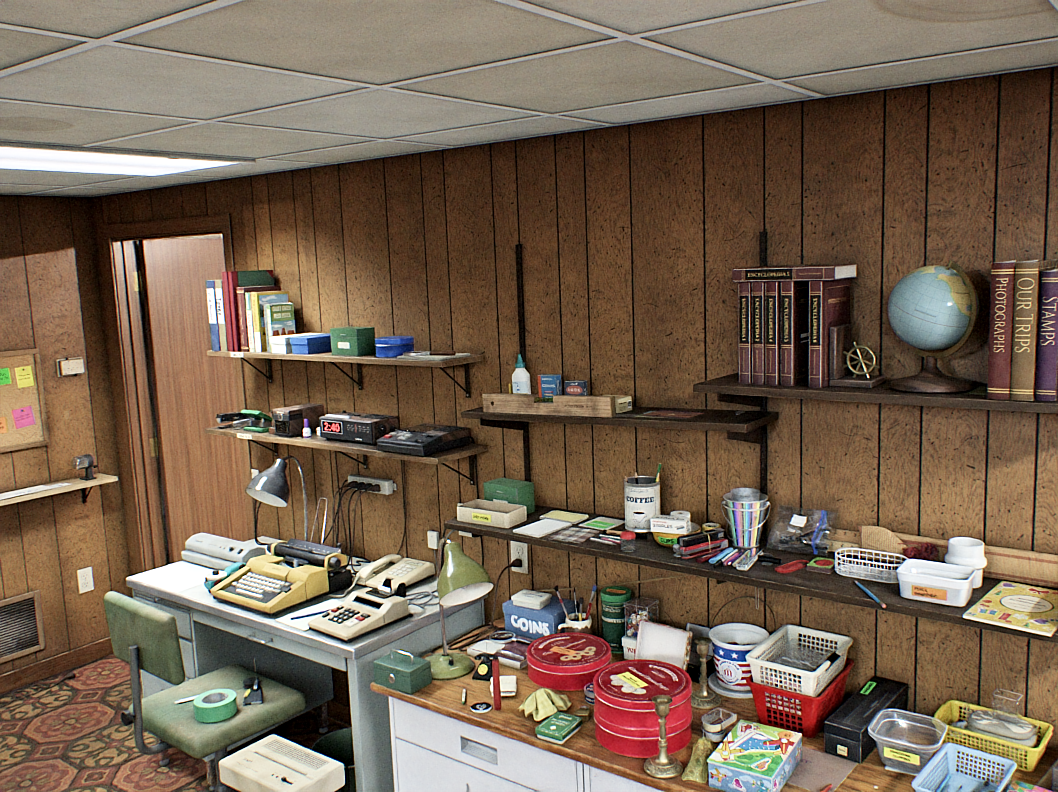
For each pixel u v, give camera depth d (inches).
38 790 135.62
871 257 92.04
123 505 184.14
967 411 88.74
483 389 124.37
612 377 111.99
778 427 100.31
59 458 173.73
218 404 191.34
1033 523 86.76
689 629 108.81
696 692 100.15
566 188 112.14
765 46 68.96
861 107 90.63
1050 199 82.22
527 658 107.16
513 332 120.01
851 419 95.48
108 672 175.07
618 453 113.00
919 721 93.92
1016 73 82.42
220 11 54.12
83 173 130.86
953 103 85.76
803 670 89.92
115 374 179.09
